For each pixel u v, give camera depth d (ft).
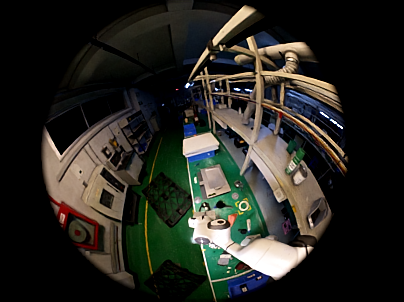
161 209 4.111
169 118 21.344
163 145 10.787
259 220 1.326
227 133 5.124
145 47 1.638
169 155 8.885
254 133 1.630
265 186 2.134
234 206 2.050
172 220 3.828
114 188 2.866
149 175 7.138
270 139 1.695
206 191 2.548
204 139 3.866
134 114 7.296
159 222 3.693
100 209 1.200
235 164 3.323
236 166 3.233
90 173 2.019
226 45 0.310
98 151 3.179
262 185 2.219
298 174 0.532
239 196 2.259
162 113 20.636
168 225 3.312
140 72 5.736
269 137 1.766
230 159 3.599
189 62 6.721
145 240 2.364
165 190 5.222
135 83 7.115
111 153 4.277
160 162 8.294
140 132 9.976
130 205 4.074
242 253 0.212
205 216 1.155
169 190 5.188
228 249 0.441
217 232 0.691
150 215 4.084
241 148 3.962
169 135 12.733
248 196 2.140
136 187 6.155
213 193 2.420
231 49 0.450
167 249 2.069
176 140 11.029
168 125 16.716
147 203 4.871
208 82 3.252
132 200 4.507
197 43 2.781
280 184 0.904
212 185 2.659
